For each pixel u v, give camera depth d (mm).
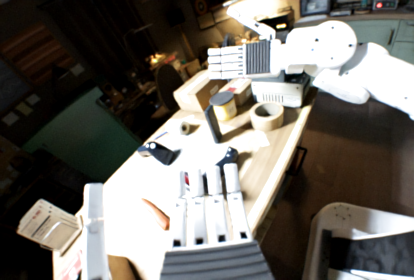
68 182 1520
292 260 783
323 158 1129
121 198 469
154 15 2170
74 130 800
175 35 2572
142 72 2158
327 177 1021
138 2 1922
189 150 502
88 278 71
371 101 1289
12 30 1056
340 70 237
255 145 415
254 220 285
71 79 1662
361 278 341
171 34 2508
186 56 2904
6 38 1041
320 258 599
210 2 1760
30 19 1141
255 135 441
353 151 1059
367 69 200
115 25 1801
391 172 842
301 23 1156
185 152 503
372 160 952
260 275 76
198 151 482
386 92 192
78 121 805
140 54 2199
